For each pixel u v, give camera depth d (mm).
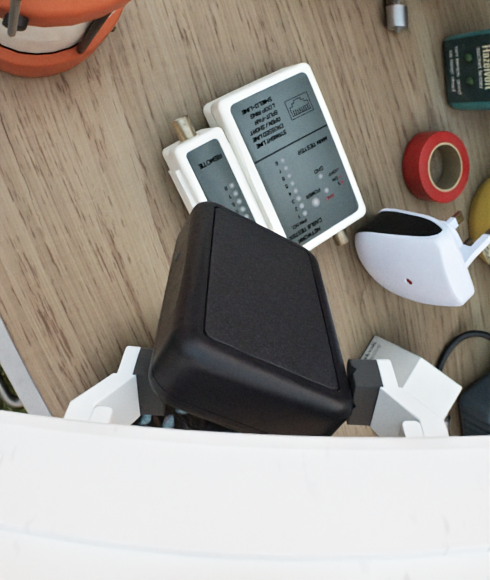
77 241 298
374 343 401
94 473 121
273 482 123
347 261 381
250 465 127
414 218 331
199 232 205
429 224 317
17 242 283
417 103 381
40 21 149
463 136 407
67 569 99
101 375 321
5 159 271
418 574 103
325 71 343
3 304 286
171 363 151
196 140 287
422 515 115
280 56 327
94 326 313
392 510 116
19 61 222
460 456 131
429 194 376
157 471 123
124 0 155
